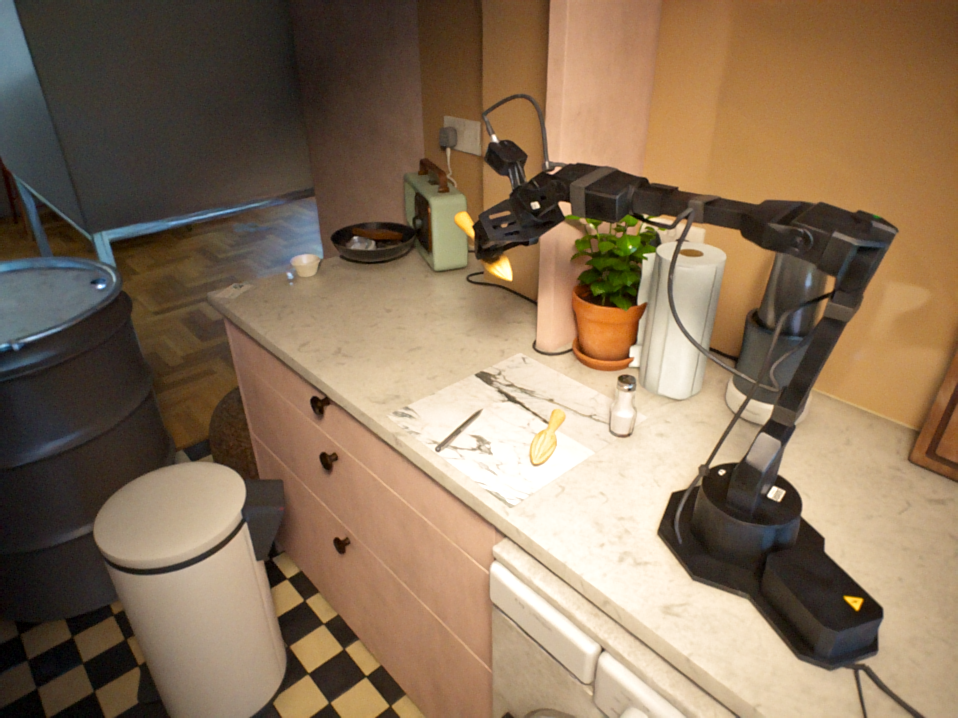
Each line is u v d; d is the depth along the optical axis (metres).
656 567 0.837
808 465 1.012
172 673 1.440
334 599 1.766
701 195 0.746
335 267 1.759
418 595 1.309
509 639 0.999
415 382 1.239
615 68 1.149
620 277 1.170
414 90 1.850
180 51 2.126
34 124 2.158
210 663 1.439
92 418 1.683
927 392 1.057
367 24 1.909
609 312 1.186
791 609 0.738
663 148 1.266
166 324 3.491
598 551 0.862
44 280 1.854
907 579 0.816
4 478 1.603
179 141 2.223
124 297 1.824
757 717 0.675
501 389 1.212
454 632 1.238
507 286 1.612
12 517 1.659
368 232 1.755
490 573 0.943
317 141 2.360
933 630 0.751
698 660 0.721
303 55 2.233
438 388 1.219
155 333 3.400
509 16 1.320
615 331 1.215
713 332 1.322
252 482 1.468
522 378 1.245
